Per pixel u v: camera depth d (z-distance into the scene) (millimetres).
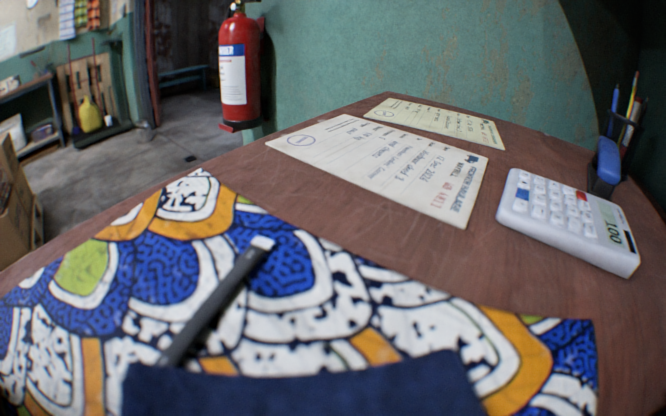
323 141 283
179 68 3598
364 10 626
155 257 121
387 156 260
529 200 176
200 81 3843
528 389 60
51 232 823
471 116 435
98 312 77
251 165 230
